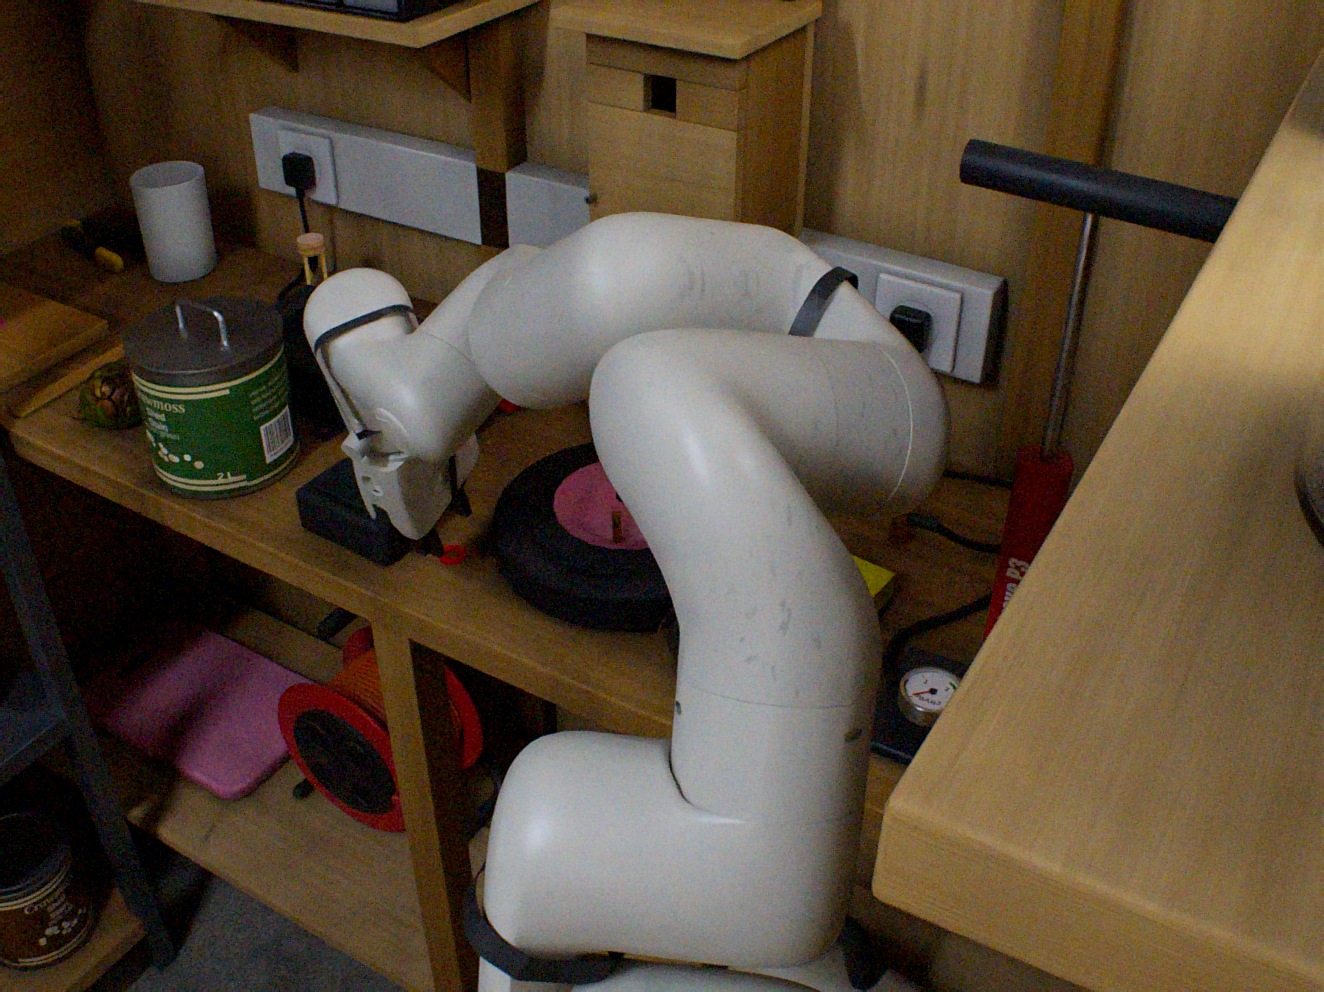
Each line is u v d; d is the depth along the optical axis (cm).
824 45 123.6
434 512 107.7
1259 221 31.7
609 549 113.5
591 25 110.3
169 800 183.8
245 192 176.4
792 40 115.7
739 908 53.7
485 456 134.1
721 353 56.2
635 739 58.6
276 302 148.7
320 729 168.1
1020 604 19.8
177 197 160.0
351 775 170.3
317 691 165.8
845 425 58.3
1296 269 29.5
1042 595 19.9
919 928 167.4
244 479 127.1
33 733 153.1
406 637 120.4
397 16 121.8
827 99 126.3
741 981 59.0
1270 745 17.3
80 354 151.2
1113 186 75.1
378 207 159.1
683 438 52.7
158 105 177.2
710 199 116.5
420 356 87.0
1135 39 108.4
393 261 168.0
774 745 53.1
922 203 126.5
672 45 107.3
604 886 54.2
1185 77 107.7
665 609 110.9
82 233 173.8
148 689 198.3
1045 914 16.1
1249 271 29.3
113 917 178.6
